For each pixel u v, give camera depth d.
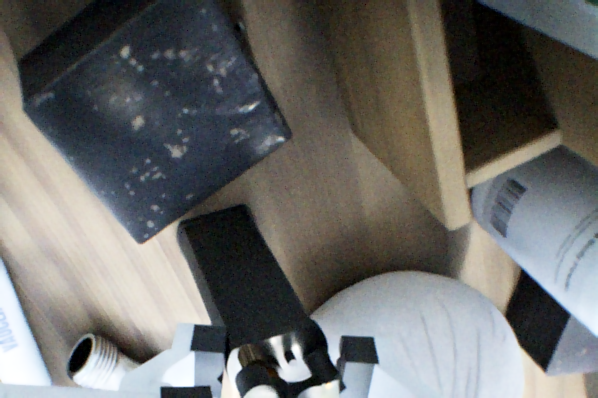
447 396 0.245
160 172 0.202
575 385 0.386
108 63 0.180
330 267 0.289
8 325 0.247
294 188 0.261
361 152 0.259
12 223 0.240
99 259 0.258
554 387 0.382
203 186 0.208
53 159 0.230
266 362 0.196
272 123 0.202
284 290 0.219
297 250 0.279
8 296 0.243
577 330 0.296
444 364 0.245
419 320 0.247
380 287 0.259
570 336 0.297
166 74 0.185
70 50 0.188
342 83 0.235
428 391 0.185
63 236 0.249
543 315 0.308
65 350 0.280
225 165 0.206
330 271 0.290
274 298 0.216
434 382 0.244
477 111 0.225
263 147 0.206
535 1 0.164
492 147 0.210
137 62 0.181
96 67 0.180
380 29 0.179
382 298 0.254
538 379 0.374
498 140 0.211
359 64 0.208
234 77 0.190
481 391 0.249
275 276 0.225
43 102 0.182
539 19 0.166
